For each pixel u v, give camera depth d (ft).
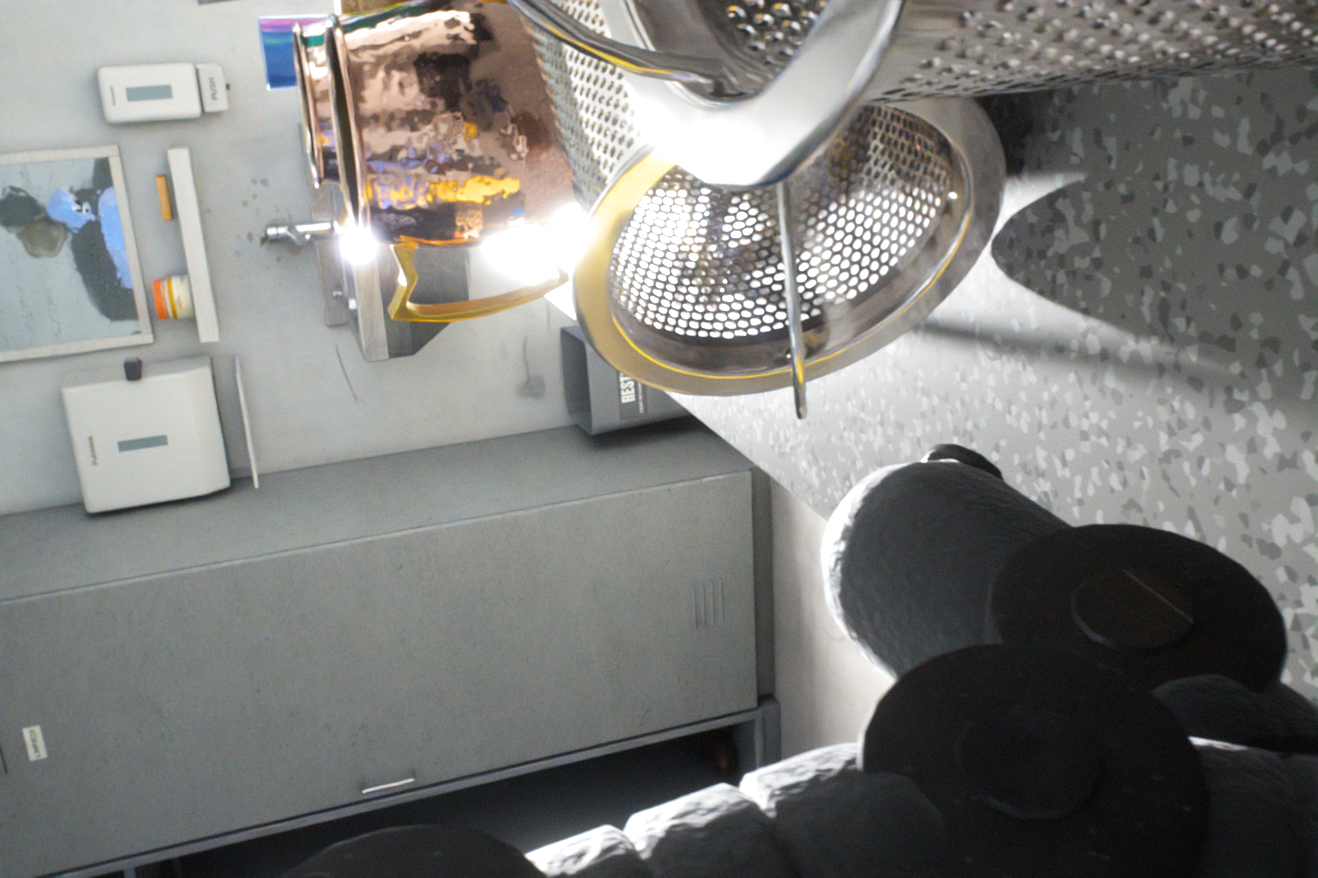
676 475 8.830
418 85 1.392
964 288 0.830
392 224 1.468
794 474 1.155
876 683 7.848
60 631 7.587
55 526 8.567
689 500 8.728
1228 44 0.342
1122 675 0.269
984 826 0.242
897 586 0.389
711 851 0.242
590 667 8.865
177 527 8.424
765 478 9.027
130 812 8.071
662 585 8.859
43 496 8.906
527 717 8.818
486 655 8.570
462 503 8.549
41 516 8.764
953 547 0.381
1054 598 0.352
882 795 0.248
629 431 9.810
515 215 1.499
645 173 0.673
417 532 8.145
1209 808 0.240
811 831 0.242
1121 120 0.659
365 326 8.037
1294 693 0.321
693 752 10.577
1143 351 0.670
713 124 0.352
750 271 0.905
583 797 10.058
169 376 8.502
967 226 0.774
